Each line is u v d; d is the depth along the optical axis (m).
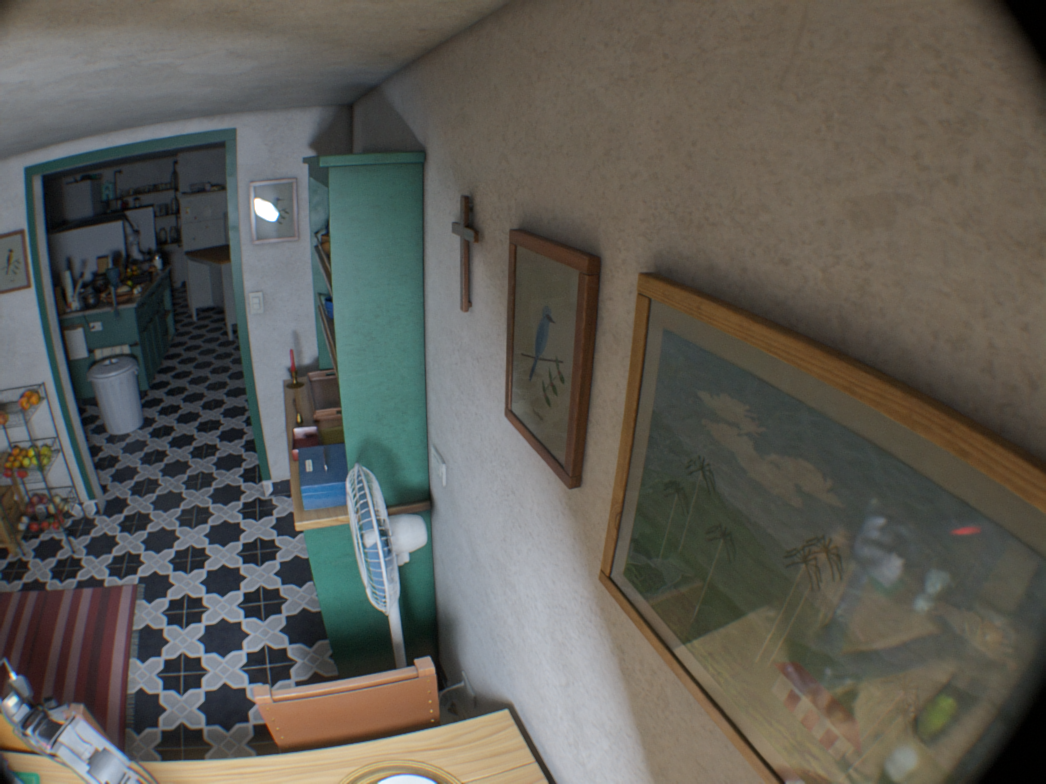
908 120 0.269
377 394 1.588
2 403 2.369
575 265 0.701
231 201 2.576
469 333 1.206
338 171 1.325
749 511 0.459
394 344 1.552
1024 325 0.216
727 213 0.464
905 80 0.260
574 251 0.706
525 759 1.047
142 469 3.374
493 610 1.295
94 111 1.408
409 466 1.711
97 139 2.160
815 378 0.378
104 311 3.951
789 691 0.402
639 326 0.589
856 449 0.344
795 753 0.383
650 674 0.657
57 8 0.446
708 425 0.506
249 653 2.097
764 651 0.438
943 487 0.271
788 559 0.413
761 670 0.440
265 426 3.089
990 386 0.245
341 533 1.710
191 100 1.694
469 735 1.110
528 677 1.115
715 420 0.496
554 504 0.897
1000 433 0.238
